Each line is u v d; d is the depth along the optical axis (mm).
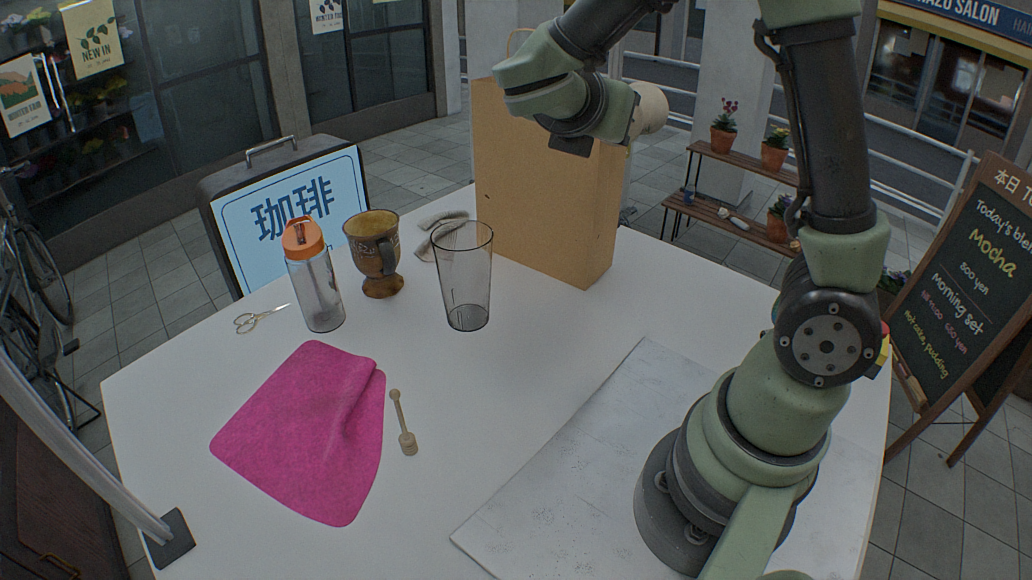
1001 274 785
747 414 289
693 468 329
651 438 498
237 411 538
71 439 263
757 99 2111
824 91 177
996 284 801
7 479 557
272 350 640
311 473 470
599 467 470
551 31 257
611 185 687
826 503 392
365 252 678
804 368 244
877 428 474
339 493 451
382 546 404
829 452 447
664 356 607
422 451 505
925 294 1111
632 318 692
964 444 1009
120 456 453
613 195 704
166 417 519
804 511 391
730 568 239
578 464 475
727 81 2186
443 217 934
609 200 700
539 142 660
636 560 377
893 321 1259
